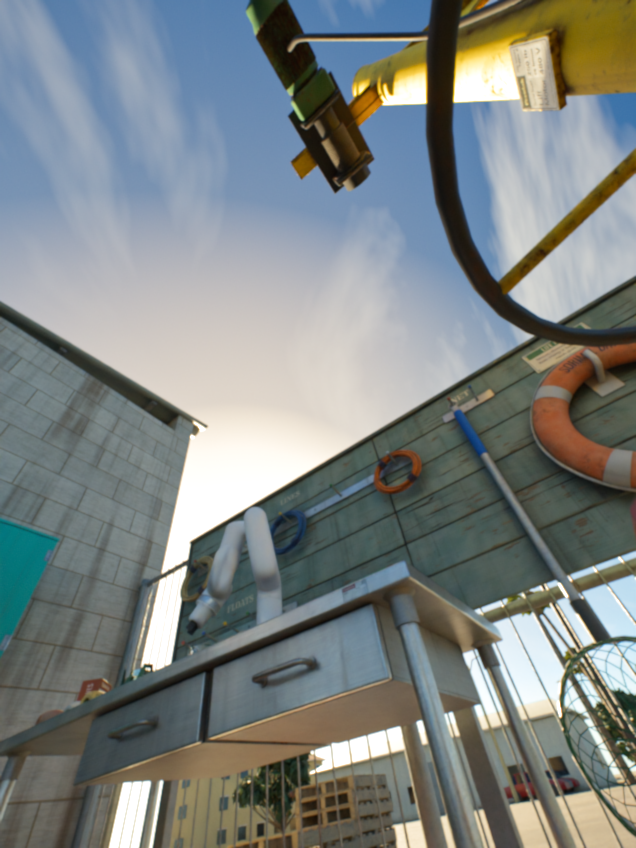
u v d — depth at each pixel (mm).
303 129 1488
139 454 3220
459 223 422
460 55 820
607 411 1236
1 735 1691
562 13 545
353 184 1521
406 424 1770
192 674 880
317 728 845
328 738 963
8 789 1089
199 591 1861
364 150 1497
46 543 1955
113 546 2579
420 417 1741
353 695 667
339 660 685
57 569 2214
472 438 1429
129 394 3667
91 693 1144
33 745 1118
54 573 2190
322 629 743
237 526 1326
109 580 2432
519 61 623
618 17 458
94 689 1320
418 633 645
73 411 2890
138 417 3446
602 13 479
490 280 477
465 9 1305
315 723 801
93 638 2180
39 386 2760
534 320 526
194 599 1874
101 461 2862
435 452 1574
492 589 1140
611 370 1308
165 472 3364
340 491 1781
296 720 752
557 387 1288
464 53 803
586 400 1300
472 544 1256
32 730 1097
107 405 3209
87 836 1700
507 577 1134
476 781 932
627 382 1250
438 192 403
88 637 2161
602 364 1266
